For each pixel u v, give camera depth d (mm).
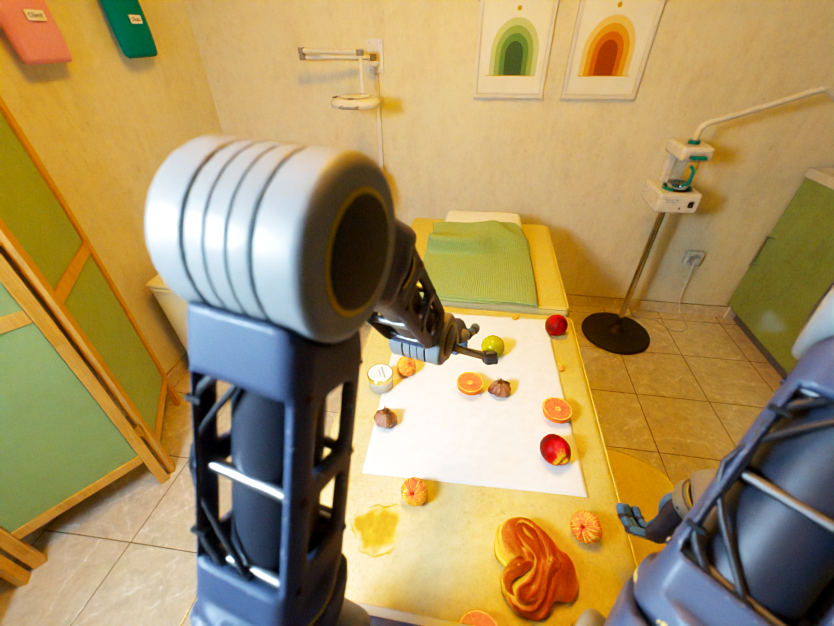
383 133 2099
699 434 1746
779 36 1647
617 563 721
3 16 1173
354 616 325
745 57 1697
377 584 695
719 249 2192
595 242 2277
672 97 1811
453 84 1912
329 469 240
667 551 273
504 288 1418
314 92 2031
